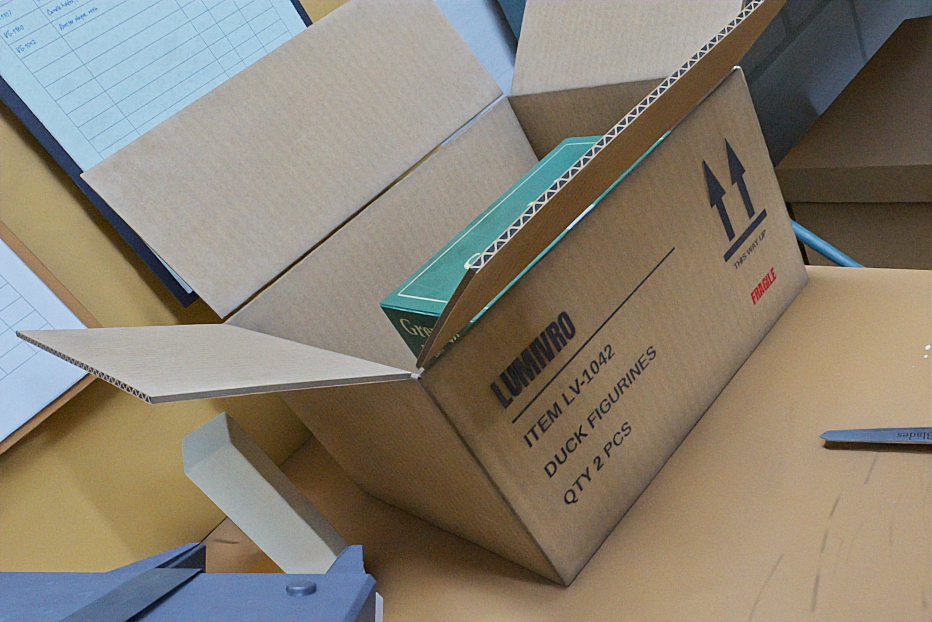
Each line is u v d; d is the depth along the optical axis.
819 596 0.433
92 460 0.642
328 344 0.625
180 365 0.397
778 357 0.587
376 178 0.633
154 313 0.659
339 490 0.686
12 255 0.566
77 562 0.644
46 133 0.572
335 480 0.699
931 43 1.046
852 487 0.476
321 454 0.739
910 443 0.483
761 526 0.482
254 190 0.586
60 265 0.609
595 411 0.495
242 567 0.660
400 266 0.657
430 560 0.576
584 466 0.497
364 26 0.639
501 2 0.860
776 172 0.970
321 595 0.179
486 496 0.473
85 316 0.604
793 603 0.436
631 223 0.492
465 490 0.490
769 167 0.579
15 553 0.614
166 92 0.620
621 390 0.508
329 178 0.614
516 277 0.476
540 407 0.465
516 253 0.364
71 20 0.572
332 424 0.570
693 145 0.520
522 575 0.530
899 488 0.463
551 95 0.666
